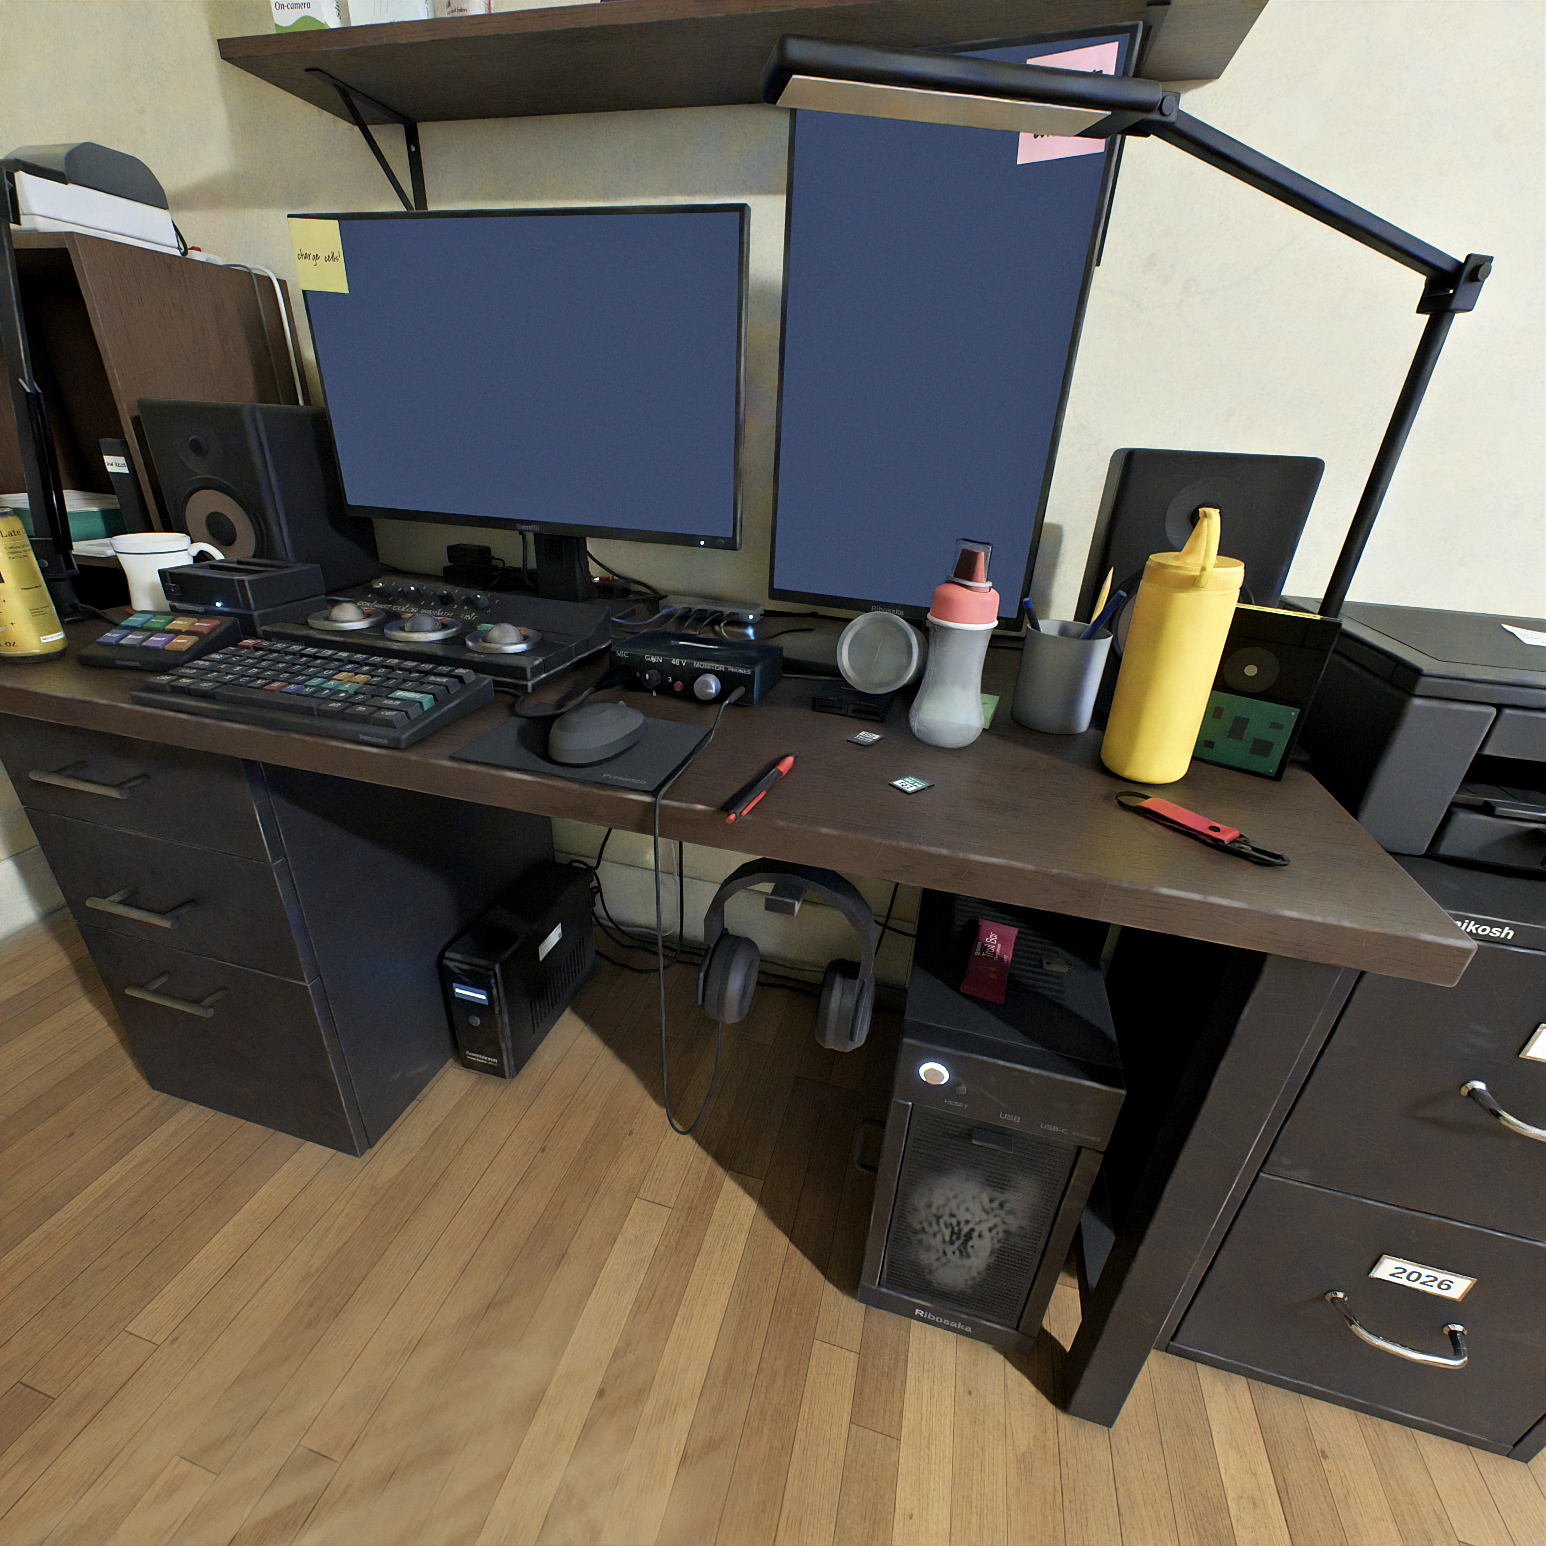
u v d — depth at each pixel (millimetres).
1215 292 898
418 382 944
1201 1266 806
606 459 919
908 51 393
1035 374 739
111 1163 1035
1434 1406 798
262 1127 1098
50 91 1191
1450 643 677
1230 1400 838
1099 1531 731
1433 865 645
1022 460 773
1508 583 937
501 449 951
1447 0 752
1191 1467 781
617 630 1018
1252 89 817
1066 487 1029
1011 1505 746
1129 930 1215
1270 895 481
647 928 1570
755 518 1165
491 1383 820
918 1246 829
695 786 587
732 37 786
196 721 668
